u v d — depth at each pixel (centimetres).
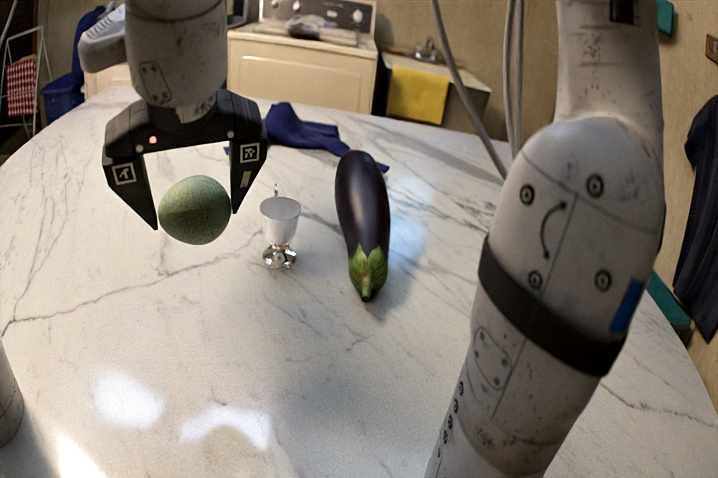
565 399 18.5
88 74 139.0
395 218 79.4
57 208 61.4
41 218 57.9
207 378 41.6
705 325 99.4
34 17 187.7
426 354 50.6
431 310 58.0
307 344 48.6
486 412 22.7
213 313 49.7
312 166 93.6
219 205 34.6
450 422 26.9
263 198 76.9
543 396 19.2
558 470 38.5
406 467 37.4
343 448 38.1
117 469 30.6
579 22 18.8
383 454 38.2
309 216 74.2
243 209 72.2
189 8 18.9
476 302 22.9
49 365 36.5
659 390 49.6
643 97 17.5
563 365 18.0
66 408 33.3
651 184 14.1
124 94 122.2
